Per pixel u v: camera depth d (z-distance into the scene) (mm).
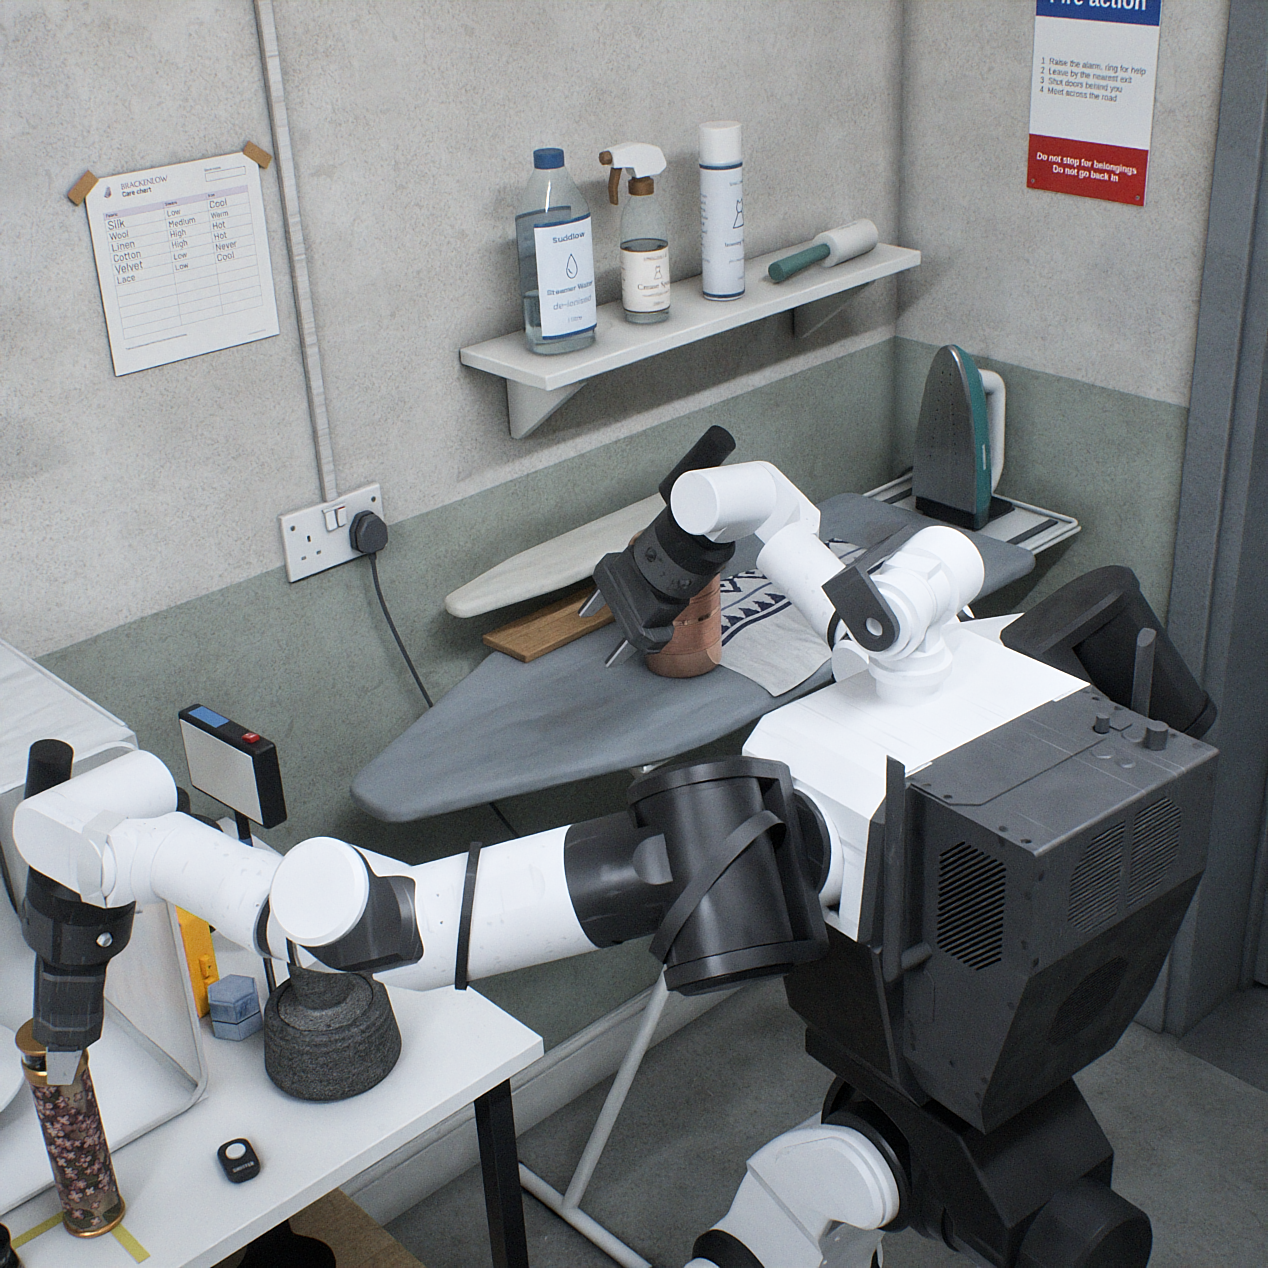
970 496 2655
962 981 1252
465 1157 2742
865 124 2669
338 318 2122
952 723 1301
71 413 1921
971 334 2765
